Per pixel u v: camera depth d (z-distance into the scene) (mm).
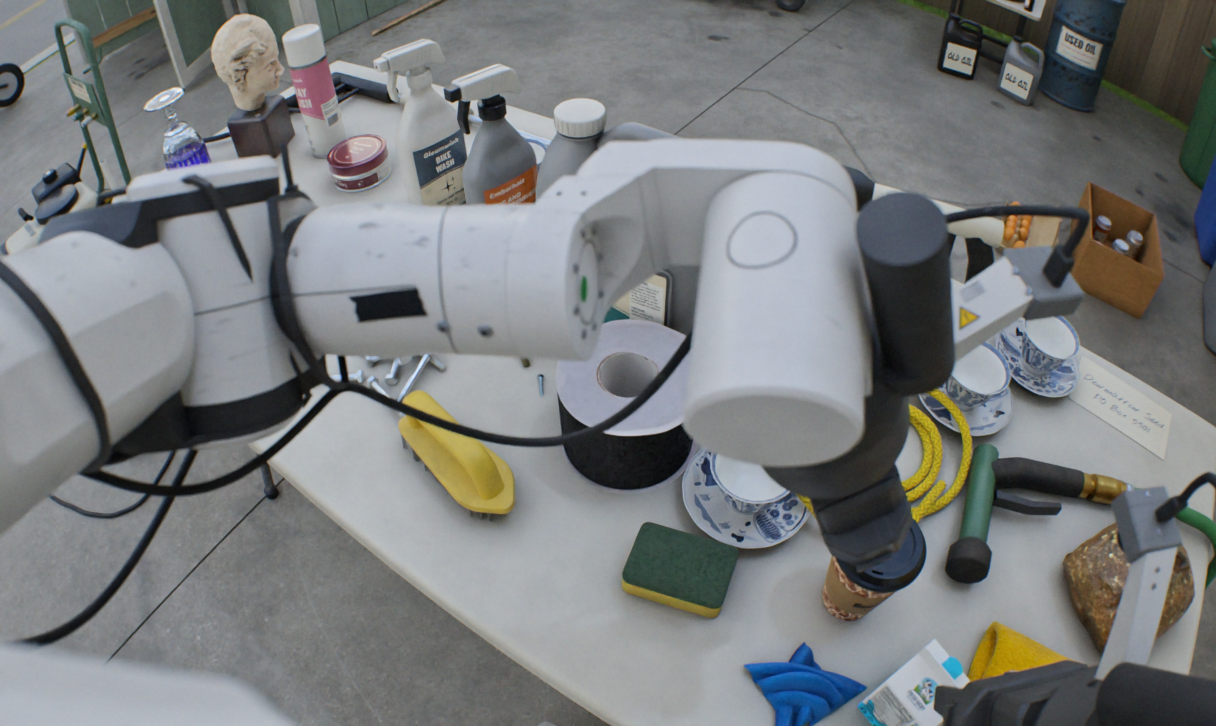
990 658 577
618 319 784
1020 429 759
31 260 193
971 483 689
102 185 2057
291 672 1316
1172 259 2084
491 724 1259
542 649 629
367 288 289
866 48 3057
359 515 723
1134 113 2868
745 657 616
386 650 1356
